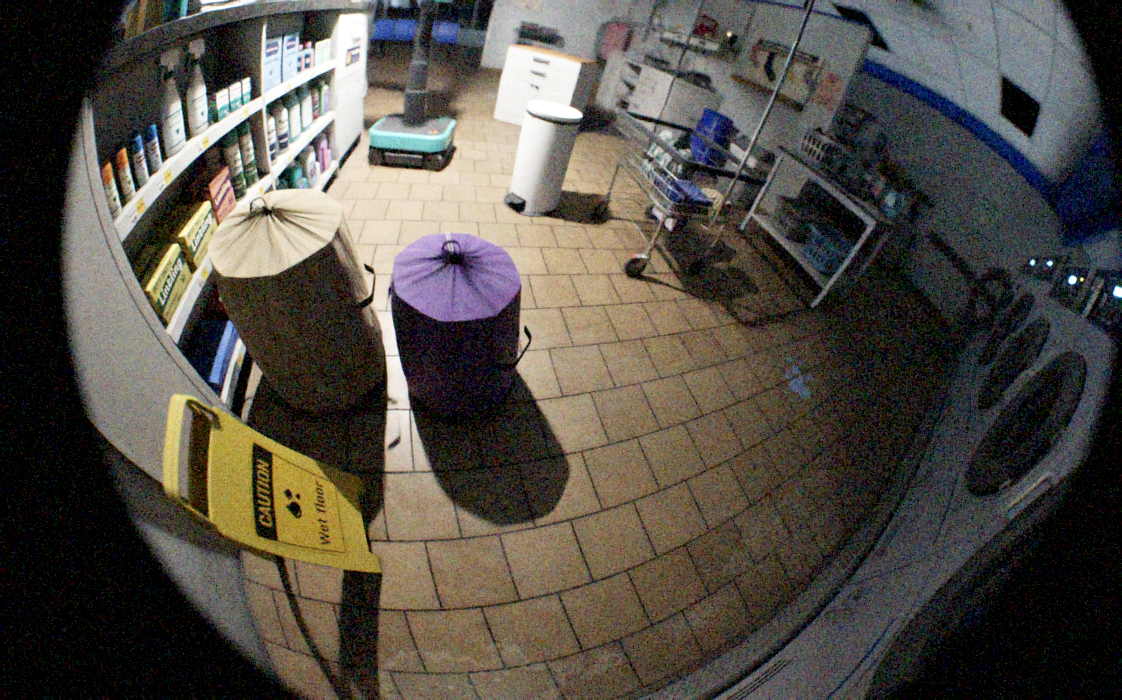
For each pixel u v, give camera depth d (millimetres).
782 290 2057
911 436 1185
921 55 2123
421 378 745
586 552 650
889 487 870
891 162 3678
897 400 1429
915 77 2842
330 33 1071
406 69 4392
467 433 844
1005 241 1899
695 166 1270
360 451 666
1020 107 931
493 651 345
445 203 1722
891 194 1698
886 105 3590
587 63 2827
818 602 414
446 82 4049
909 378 1657
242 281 392
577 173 2535
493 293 709
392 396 842
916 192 3324
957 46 1310
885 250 3465
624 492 826
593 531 706
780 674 183
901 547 387
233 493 175
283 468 333
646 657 388
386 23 5033
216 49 396
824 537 721
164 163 252
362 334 712
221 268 368
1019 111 990
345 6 1025
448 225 1581
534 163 1700
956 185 2652
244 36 453
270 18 645
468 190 1895
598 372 1170
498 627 412
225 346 524
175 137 272
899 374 1663
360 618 283
